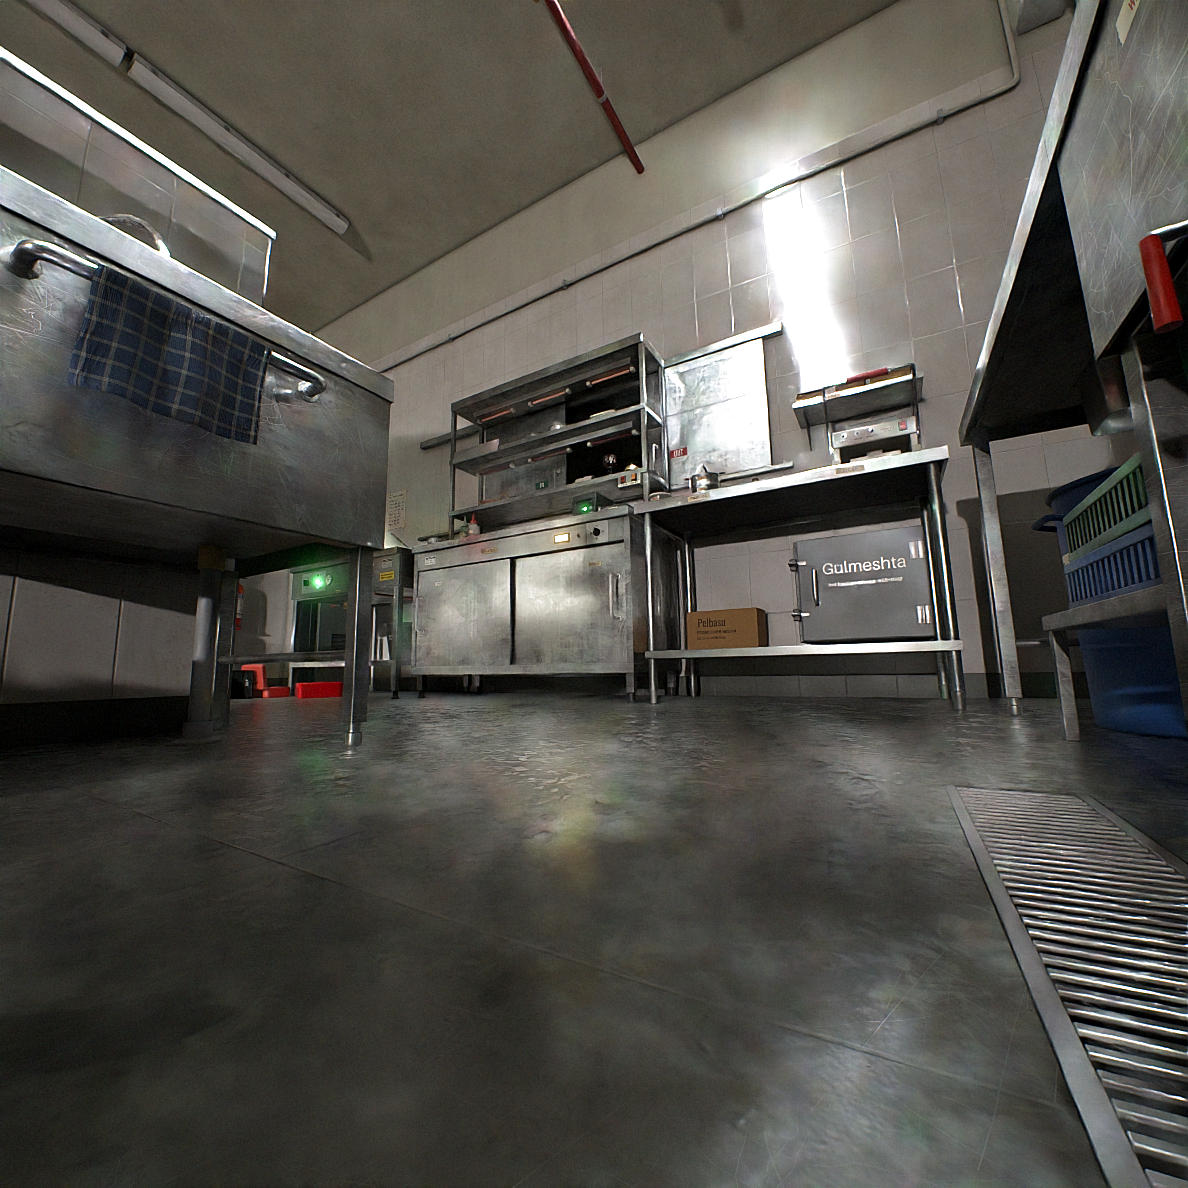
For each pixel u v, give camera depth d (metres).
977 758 0.823
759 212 2.702
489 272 3.725
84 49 2.540
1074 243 0.623
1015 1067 0.200
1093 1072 0.195
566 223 3.395
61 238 0.725
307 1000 0.253
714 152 2.882
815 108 2.606
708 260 2.825
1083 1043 0.218
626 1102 0.190
